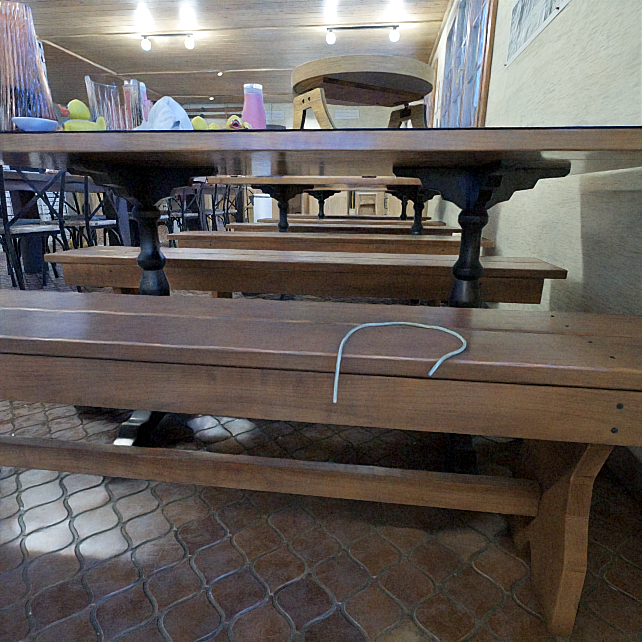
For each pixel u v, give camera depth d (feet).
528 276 4.062
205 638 2.104
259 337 1.985
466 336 2.030
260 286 4.471
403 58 2.737
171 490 3.155
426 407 1.817
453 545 2.678
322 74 2.804
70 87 25.080
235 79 23.015
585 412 1.734
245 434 3.908
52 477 3.284
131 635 2.109
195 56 19.302
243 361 1.853
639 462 3.083
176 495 3.103
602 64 3.914
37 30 16.444
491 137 2.071
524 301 4.143
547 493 2.234
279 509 2.976
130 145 2.296
